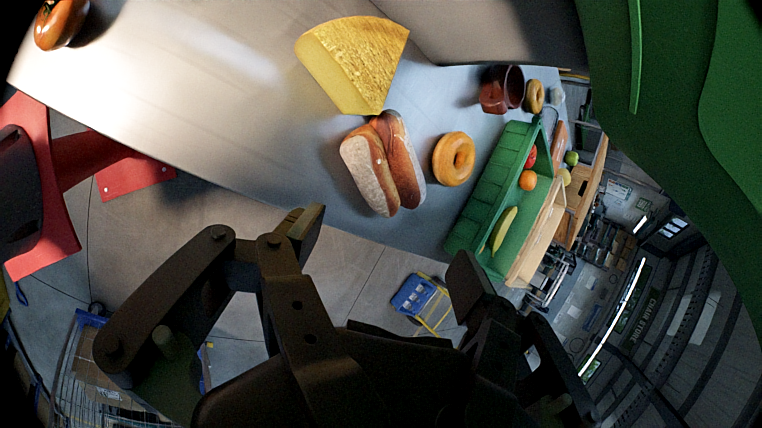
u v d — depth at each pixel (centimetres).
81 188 35.6
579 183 132.0
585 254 557.6
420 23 22.9
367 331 5.6
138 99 11.4
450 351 5.7
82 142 18.5
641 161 12.0
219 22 13.6
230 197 90.7
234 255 6.2
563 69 178.2
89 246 42.9
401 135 28.7
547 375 6.0
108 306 52.9
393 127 27.7
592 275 548.0
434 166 38.1
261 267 5.7
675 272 325.8
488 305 8.5
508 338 5.9
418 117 34.3
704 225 6.9
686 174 7.3
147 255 68.6
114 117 10.0
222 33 14.4
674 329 227.5
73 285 34.2
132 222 60.1
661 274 385.7
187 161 17.7
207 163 19.3
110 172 46.0
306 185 27.9
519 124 46.4
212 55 15.0
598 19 6.4
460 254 12.1
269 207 105.1
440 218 47.4
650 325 348.5
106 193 46.6
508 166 45.2
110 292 54.0
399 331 227.4
